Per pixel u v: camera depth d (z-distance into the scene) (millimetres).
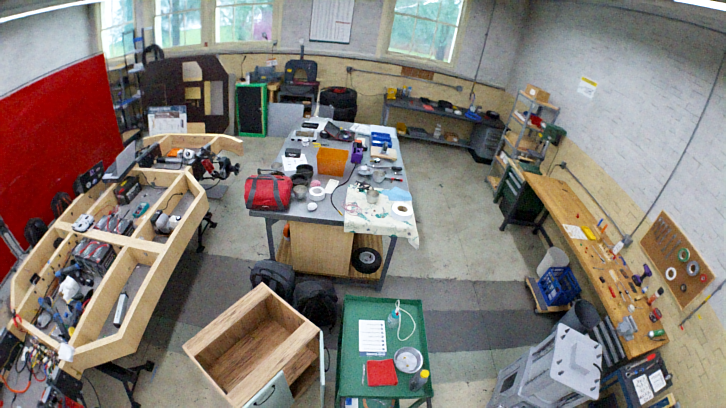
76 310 1150
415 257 2973
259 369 1137
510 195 3571
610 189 2287
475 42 4150
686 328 1116
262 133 4599
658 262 1559
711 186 1038
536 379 1346
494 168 5000
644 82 1669
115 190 1985
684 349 1072
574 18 2537
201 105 3965
